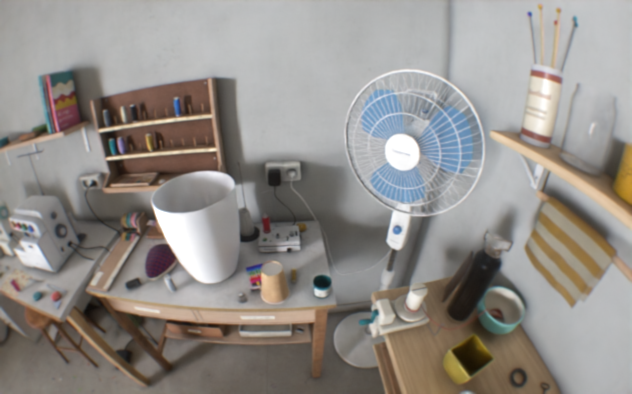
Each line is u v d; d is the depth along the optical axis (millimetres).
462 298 488
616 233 211
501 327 414
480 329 481
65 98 642
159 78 754
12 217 544
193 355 1078
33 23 508
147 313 692
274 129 883
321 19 722
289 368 1061
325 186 1003
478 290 450
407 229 792
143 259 797
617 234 208
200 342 1163
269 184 891
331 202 1039
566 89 331
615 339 136
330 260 1192
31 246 549
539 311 397
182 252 619
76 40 618
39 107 697
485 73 617
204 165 913
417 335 509
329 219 1077
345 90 839
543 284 406
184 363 1021
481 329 480
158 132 836
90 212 969
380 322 527
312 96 840
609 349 140
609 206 170
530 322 418
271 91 821
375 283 1312
